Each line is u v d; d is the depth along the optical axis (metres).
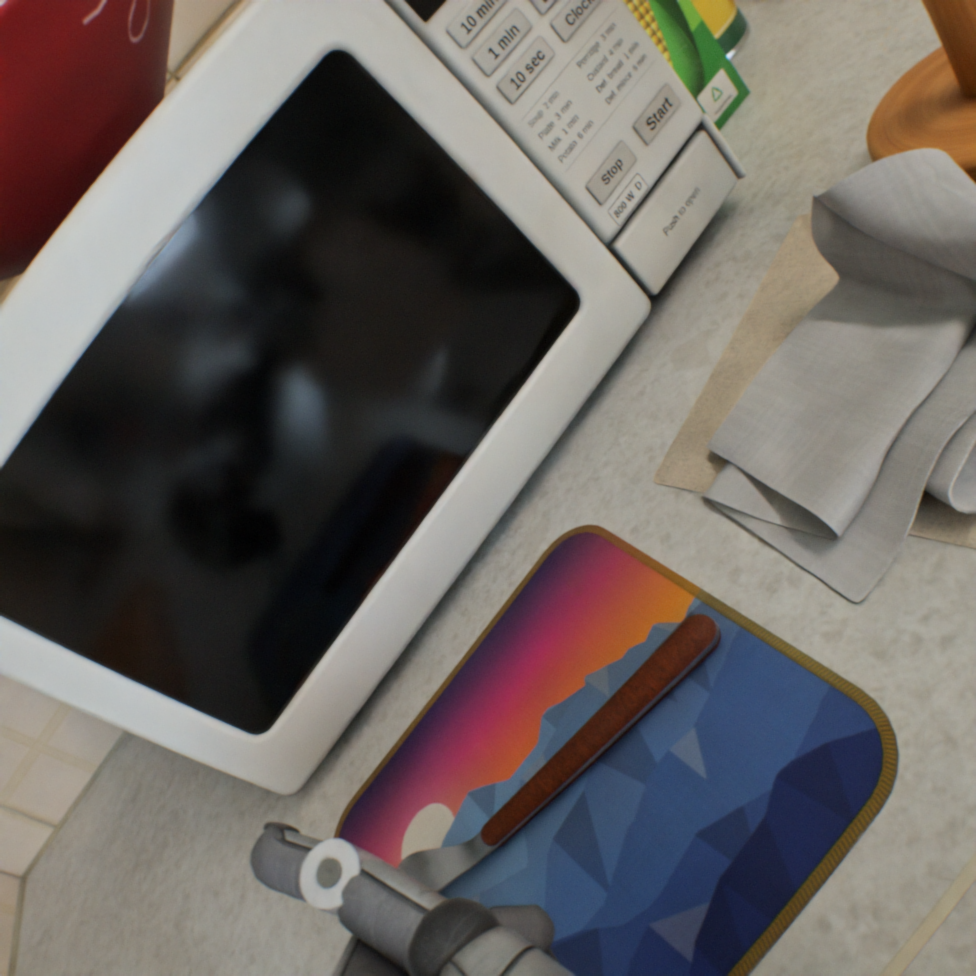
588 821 0.254
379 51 0.287
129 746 0.623
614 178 0.358
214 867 0.413
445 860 0.268
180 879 0.433
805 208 0.367
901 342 0.255
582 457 0.385
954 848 0.171
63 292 0.259
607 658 0.292
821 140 0.391
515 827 0.262
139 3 0.299
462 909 0.147
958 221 0.221
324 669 0.353
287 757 0.357
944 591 0.211
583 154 0.348
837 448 0.253
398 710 0.374
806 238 0.352
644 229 0.376
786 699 0.228
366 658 0.362
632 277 0.393
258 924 0.353
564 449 0.401
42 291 0.255
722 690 0.247
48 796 0.629
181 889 0.425
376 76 0.291
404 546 0.359
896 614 0.219
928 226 0.231
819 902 0.187
